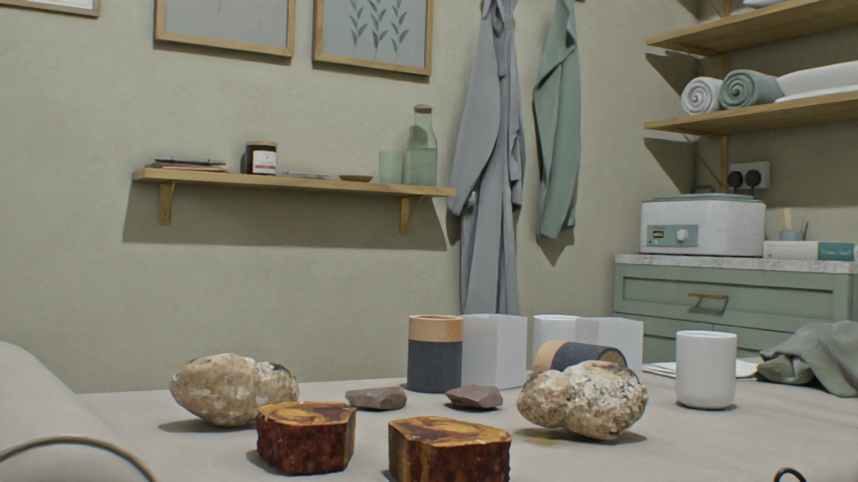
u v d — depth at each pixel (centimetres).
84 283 210.7
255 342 232.1
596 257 288.9
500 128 252.1
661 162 302.7
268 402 97.4
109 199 213.3
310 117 238.9
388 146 250.7
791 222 275.2
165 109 219.7
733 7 297.5
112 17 212.9
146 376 218.2
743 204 263.7
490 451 73.9
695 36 277.6
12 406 66.0
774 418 112.5
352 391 112.3
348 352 245.4
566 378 98.9
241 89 229.3
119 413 103.6
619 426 95.3
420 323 125.5
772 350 152.6
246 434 94.9
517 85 256.6
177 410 106.8
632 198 296.4
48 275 206.6
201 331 224.9
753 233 266.0
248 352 231.2
